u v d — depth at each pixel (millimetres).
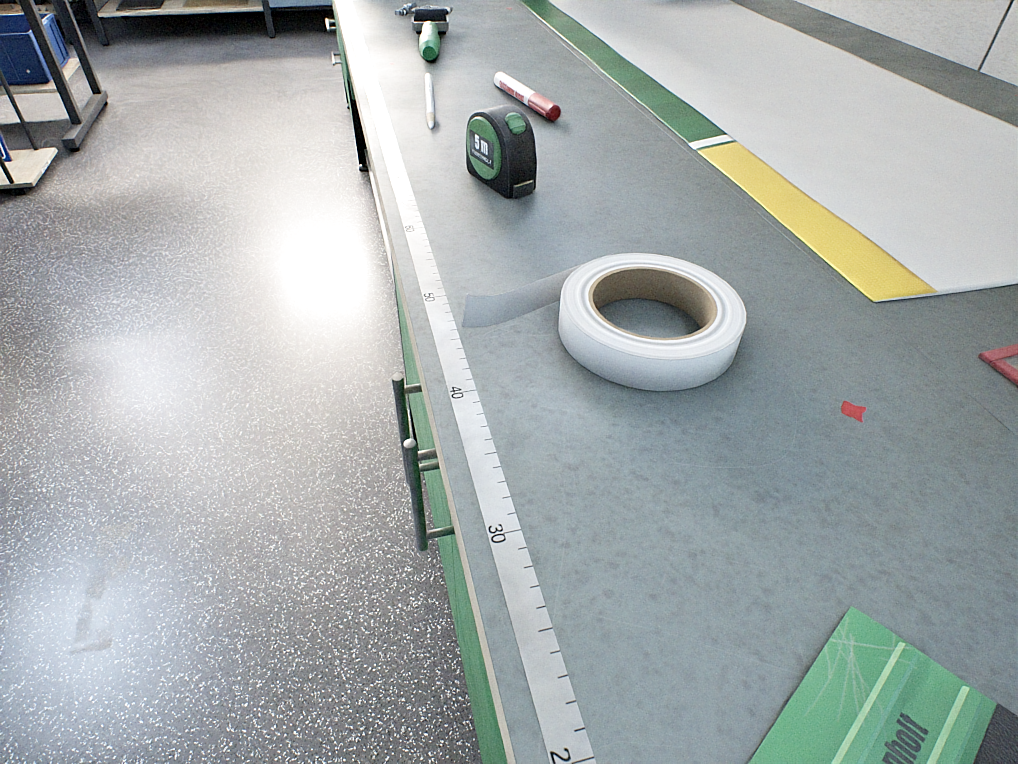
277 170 2635
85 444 1492
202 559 1271
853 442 349
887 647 257
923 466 337
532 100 714
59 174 2568
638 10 1110
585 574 285
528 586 280
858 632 262
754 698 246
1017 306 450
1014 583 286
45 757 1002
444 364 391
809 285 466
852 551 297
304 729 1040
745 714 242
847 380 387
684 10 1116
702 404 369
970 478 331
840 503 318
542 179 592
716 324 386
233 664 1116
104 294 1948
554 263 482
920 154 652
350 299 1953
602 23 1036
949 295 459
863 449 345
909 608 276
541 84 799
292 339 1801
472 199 559
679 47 937
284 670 1110
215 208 2377
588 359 385
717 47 941
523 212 542
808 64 884
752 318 434
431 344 406
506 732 243
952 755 226
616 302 445
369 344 1791
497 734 588
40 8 3924
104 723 1041
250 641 1148
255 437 1519
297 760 1006
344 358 1743
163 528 1323
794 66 876
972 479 331
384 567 1265
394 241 502
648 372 368
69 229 2240
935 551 298
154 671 1105
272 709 1062
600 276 424
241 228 2268
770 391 379
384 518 1352
